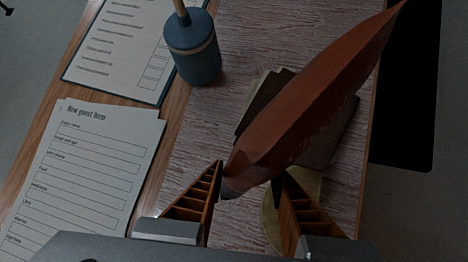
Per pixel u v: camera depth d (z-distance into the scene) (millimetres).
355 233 313
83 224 375
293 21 416
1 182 1575
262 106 368
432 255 1077
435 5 1390
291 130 73
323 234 106
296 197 132
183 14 304
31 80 1777
